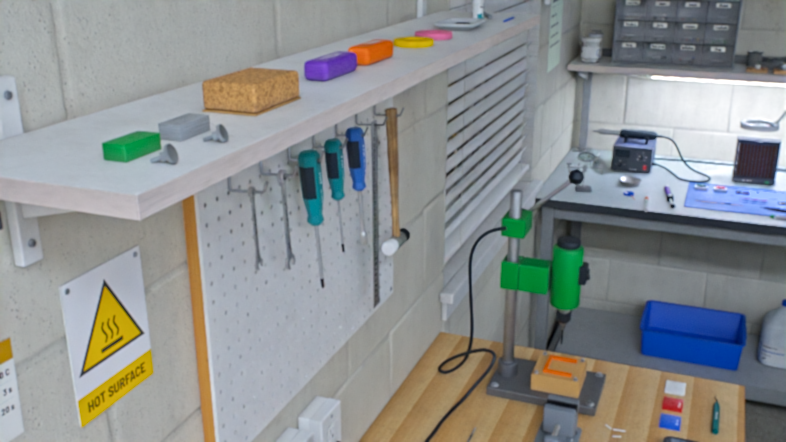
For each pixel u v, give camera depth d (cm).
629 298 369.9
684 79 332.3
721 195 293.0
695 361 324.8
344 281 139.8
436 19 156.5
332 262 134.2
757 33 316.9
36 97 75.2
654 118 341.1
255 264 103.7
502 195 251.5
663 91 336.4
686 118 336.5
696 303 359.3
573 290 168.1
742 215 273.9
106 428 90.2
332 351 138.7
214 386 105.2
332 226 132.5
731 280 350.5
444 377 184.6
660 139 342.9
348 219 138.1
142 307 93.0
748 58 312.3
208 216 99.2
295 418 134.3
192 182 61.5
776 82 292.5
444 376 185.1
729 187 301.8
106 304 87.3
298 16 118.6
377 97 92.4
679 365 325.0
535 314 326.2
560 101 318.9
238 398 111.3
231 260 105.3
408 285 178.5
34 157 64.9
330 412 136.0
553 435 155.8
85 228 83.2
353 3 135.1
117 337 89.6
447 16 161.5
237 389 110.8
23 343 77.4
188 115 72.5
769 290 345.9
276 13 113.3
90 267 84.6
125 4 84.6
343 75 99.4
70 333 82.8
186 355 102.8
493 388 176.6
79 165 62.7
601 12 335.7
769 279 344.5
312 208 115.5
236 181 104.0
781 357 320.7
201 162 63.4
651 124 342.4
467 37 131.9
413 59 110.9
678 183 307.6
